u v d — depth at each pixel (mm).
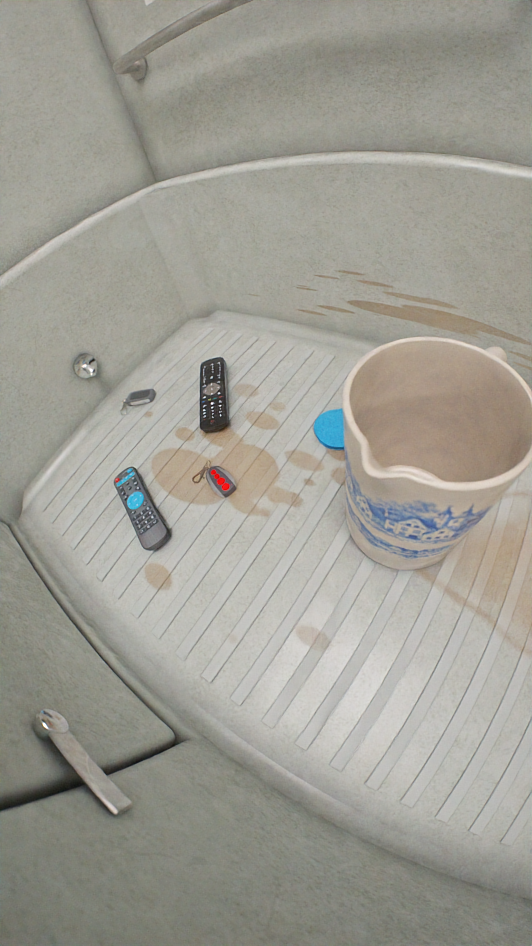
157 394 621
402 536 261
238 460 494
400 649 312
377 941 67
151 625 378
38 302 430
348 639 331
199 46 242
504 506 369
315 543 401
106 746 179
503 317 373
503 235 287
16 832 66
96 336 554
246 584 389
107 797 121
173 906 69
